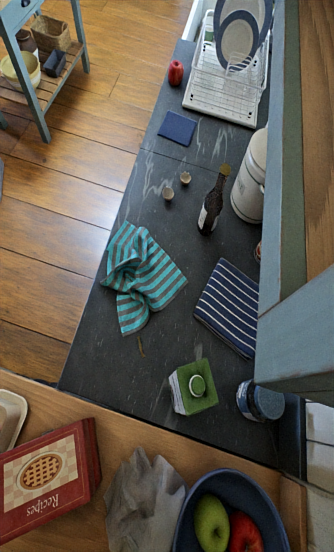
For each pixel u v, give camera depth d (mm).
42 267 1673
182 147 940
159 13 3106
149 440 567
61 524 498
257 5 973
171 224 801
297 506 487
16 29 1532
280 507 539
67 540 490
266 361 145
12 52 1551
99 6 3037
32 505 410
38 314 1551
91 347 634
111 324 661
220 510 466
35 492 417
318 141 205
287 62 247
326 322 99
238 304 706
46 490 419
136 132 2254
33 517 404
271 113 251
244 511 515
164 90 1063
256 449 580
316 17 290
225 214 837
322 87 235
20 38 1941
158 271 730
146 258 702
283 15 289
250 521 470
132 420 580
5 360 1434
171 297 704
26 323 1524
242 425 597
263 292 172
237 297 713
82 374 607
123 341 646
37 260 1700
